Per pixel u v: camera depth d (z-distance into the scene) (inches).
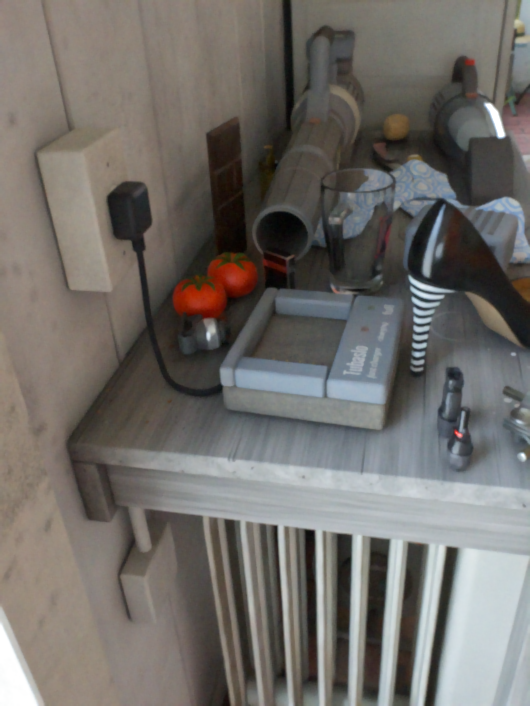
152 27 26.45
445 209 20.22
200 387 23.80
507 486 18.84
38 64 18.70
